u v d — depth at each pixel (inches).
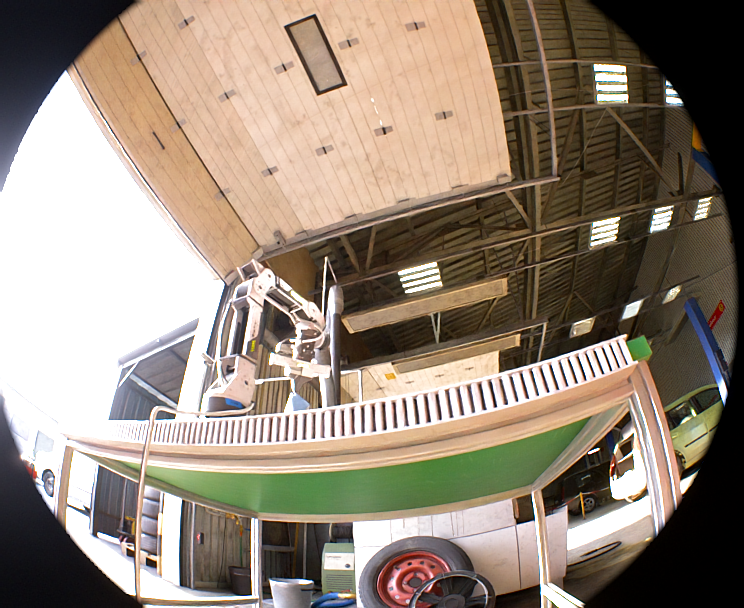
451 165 110.27
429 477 26.02
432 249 262.32
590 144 218.19
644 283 359.41
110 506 100.05
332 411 16.03
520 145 166.87
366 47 78.50
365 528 64.54
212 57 75.23
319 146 103.96
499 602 47.31
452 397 14.42
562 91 179.23
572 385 12.58
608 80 103.96
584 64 163.68
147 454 15.67
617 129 203.46
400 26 72.95
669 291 226.47
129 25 56.74
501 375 14.21
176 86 80.15
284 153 104.95
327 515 49.44
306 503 37.56
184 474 27.80
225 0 60.52
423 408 14.54
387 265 226.15
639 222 298.25
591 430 19.30
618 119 169.55
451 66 82.80
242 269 34.62
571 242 297.80
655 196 265.32
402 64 82.87
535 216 188.14
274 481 26.10
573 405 13.40
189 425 17.80
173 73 76.27
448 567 47.26
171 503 75.77
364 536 63.27
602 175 240.54
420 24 72.08
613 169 238.28
